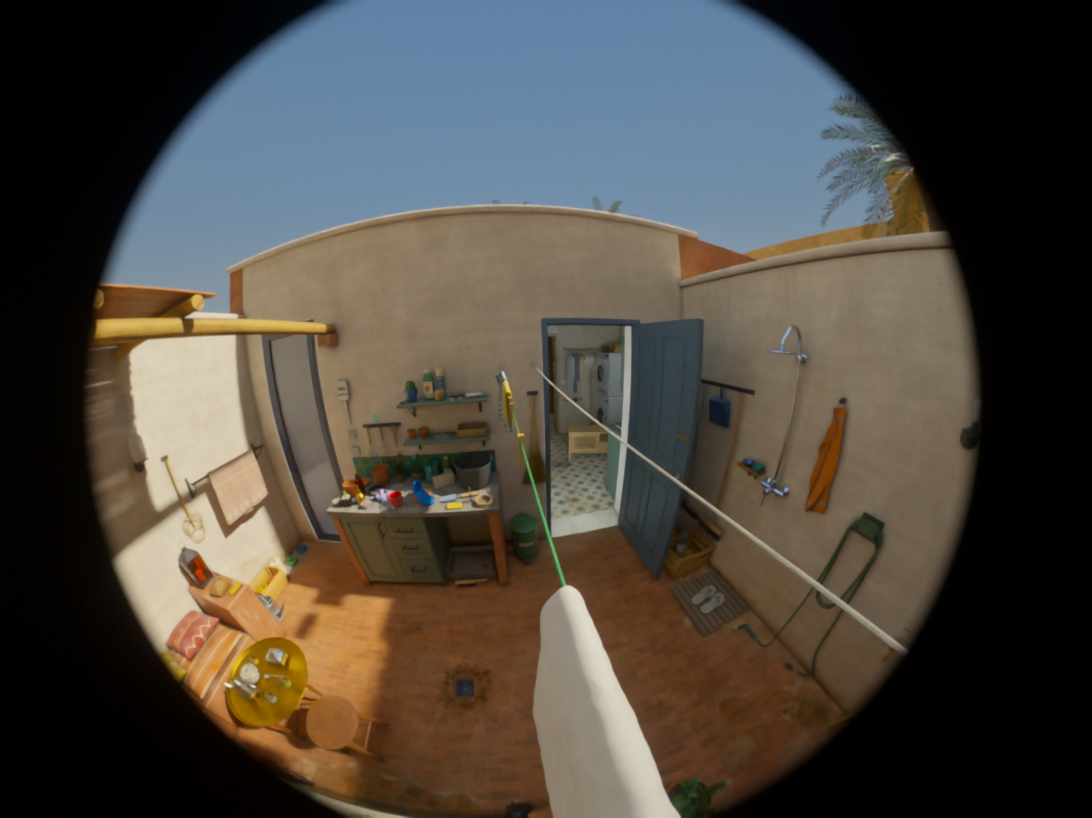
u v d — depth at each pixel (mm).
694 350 1343
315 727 354
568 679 103
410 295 1737
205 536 860
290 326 1153
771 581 1094
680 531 2240
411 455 2020
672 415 1619
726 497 1667
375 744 503
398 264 1661
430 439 1869
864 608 400
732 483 1614
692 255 1979
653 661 1070
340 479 1980
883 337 499
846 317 686
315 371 1734
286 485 1884
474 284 1796
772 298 1148
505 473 2191
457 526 2252
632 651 1177
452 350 1888
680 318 2107
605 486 3310
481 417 2044
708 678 836
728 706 610
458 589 1790
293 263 1464
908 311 343
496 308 1865
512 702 907
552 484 3491
